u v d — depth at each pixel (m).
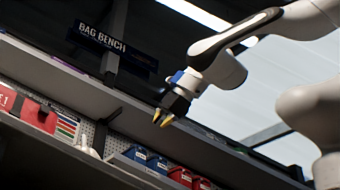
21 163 1.109
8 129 0.992
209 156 2.012
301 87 0.923
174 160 2.124
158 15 3.615
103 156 1.964
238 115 4.271
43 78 1.941
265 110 4.153
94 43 2.494
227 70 1.133
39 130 1.001
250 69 3.781
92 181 1.061
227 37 1.101
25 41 2.195
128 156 1.807
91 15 3.859
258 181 2.045
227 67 1.131
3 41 1.826
